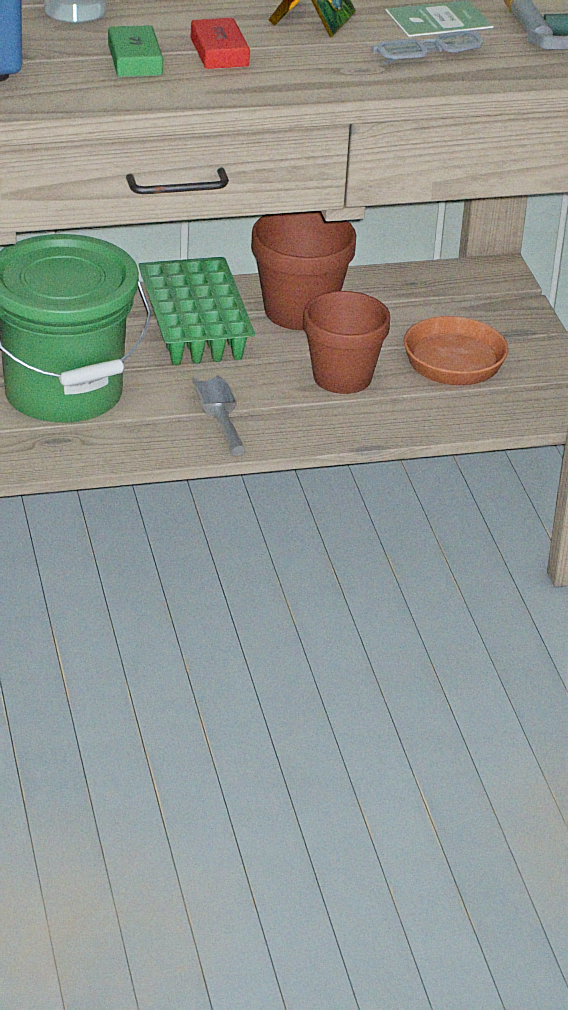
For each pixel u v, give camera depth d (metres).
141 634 3.168
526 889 2.818
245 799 2.918
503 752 3.011
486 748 3.015
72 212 2.754
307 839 2.866
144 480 3.068
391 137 2.797
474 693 3.102
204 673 3.109
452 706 3.079
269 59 2.802
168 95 2.712
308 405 3.210
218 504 3.415
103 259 3.141
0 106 2.670
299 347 3.324
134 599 3.228
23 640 3.145
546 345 3.361
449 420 3.193
